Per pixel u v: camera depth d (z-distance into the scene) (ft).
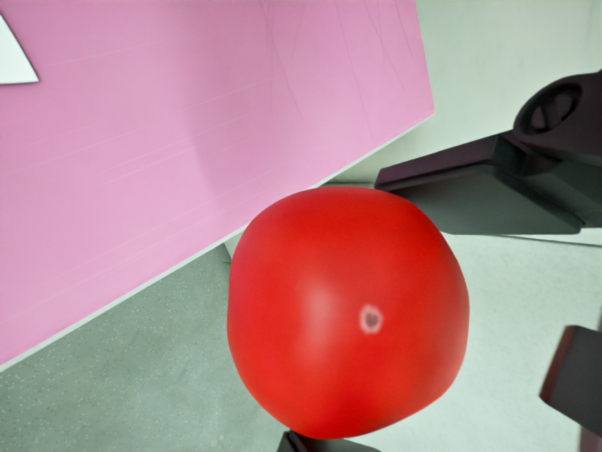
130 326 2.879
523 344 1.351
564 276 1.121
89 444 2.799
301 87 0.681
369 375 0.231
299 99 0.681
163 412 3.102
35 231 0.464
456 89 1.082
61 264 0.483
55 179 0.471
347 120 0.757
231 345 0.281
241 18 0.599
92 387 2.765
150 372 3.005
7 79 0.435
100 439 2.838
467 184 0.253
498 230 0.312
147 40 0.520
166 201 0.554
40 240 0.468
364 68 0.771
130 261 0.532
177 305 3.082
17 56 0.439
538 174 0.222
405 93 0.856
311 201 0.279
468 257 1.342
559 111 0.209
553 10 0.860
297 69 0.672
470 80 1.042
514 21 0.912
